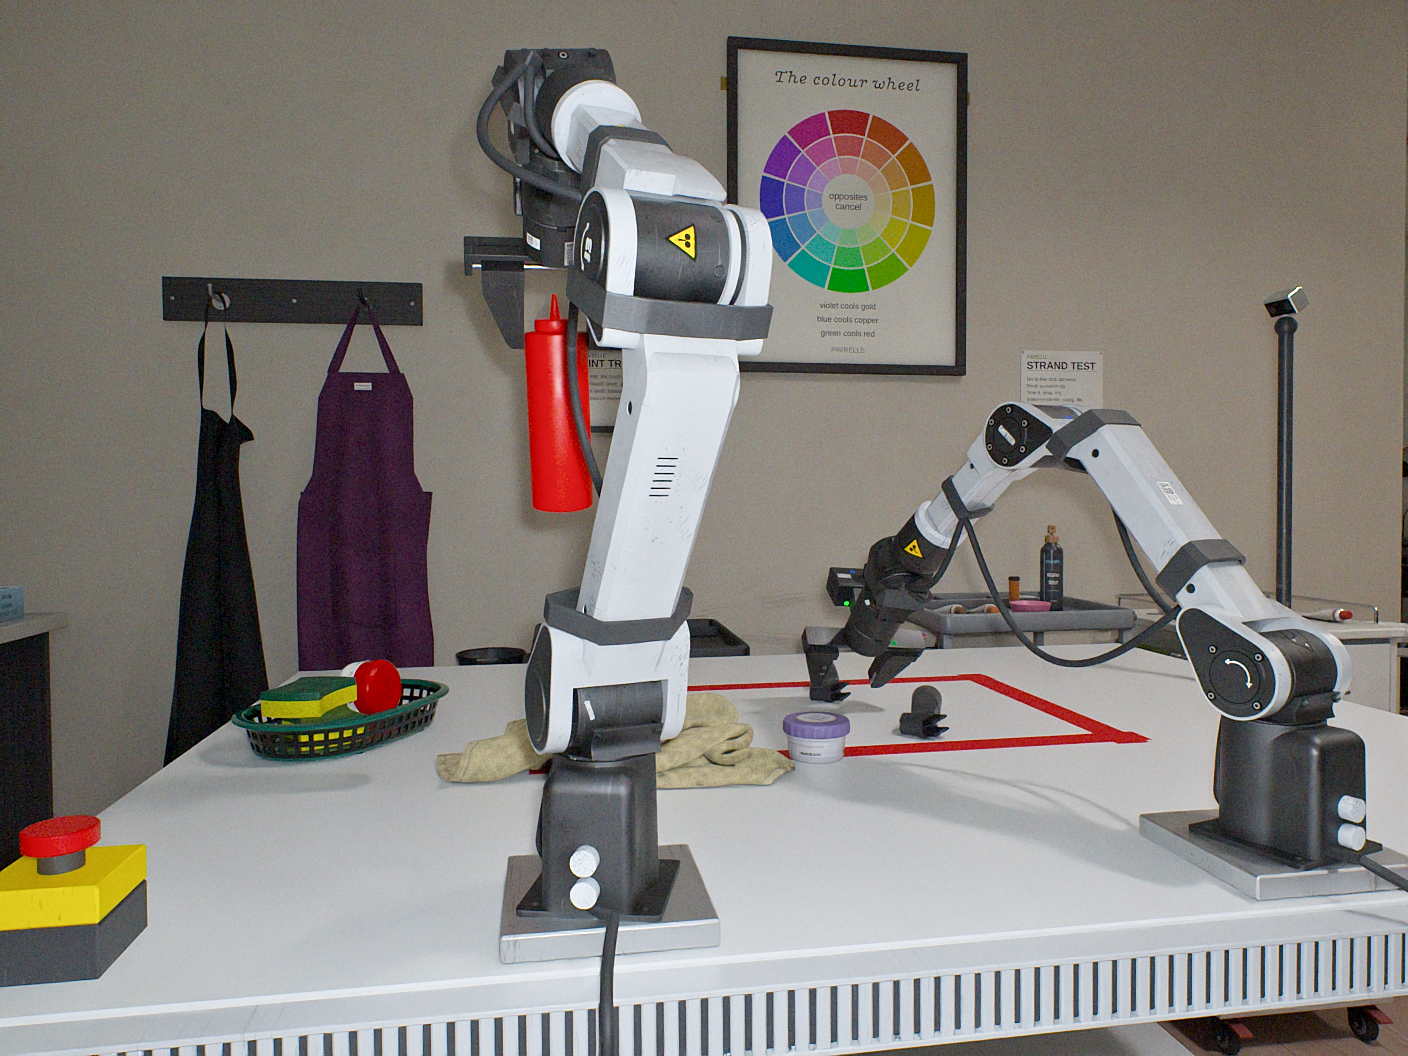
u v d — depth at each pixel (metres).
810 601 2.224
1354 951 0.605
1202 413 2.361
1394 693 1.940
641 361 0.487
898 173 2.221
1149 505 0.768
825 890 0.662
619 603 0.558
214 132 2.008
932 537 0.998
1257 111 2.363
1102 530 2.329
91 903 0.543
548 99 0.623
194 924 0.616
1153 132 2.324
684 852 0.688
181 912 0.634
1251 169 2.365
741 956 0.569
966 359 2.267
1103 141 2.305
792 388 2.206
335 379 2.011
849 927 0.605
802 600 2.221
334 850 0.743
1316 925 0.610
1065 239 2.296
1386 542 2.446
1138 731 1.098
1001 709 1.215
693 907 0.596
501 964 0.560
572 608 0.599
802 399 2.210
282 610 2.051
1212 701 0.703
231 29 2.009
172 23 1.991
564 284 2.123
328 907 0.640
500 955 0.559
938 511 0.990
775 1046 0.543
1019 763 0.971
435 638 2.100
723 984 0.541
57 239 1.969
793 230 2.187
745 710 1.219
